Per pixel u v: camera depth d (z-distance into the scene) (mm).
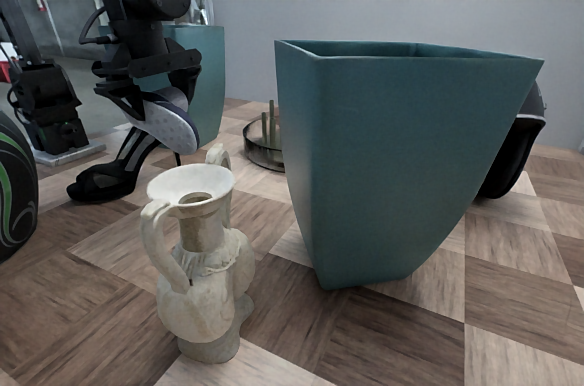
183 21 6234
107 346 317
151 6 316
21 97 639
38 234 473
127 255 437
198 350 303
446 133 259
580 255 462
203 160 729
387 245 337
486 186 567
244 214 535
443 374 301
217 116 810
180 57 398
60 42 9029
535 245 480
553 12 749
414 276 415
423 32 885
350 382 292
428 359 314
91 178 537
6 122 405
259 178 655
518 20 783
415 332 340
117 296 373
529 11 767
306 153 268
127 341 323
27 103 632
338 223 295
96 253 439
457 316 360
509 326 350
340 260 337
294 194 393
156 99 415
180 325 258
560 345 331
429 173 281
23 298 367
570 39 757
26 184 422
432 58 220
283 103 350
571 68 781
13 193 399
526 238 495
